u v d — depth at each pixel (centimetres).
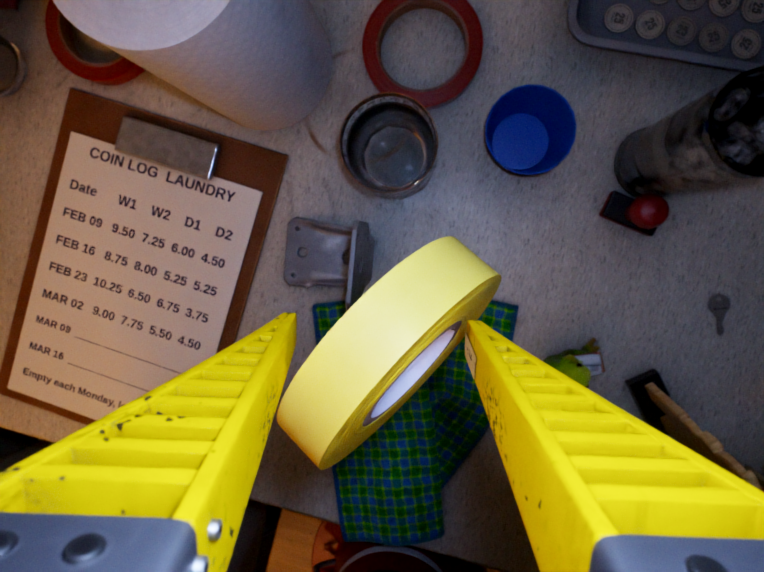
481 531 54.6
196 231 54.8
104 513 8.1
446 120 51.9
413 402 51.8
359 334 14.4
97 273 56.2
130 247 55.6
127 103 55.0
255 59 37.2
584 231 51.4
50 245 56.5
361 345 14.3
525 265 52.2
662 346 51.5
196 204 54.6
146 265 55.6
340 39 52.4
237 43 34.0
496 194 52.0
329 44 52.1
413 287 14.8
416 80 51.9
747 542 7.2
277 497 56.5
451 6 49.3
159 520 7.1
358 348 14.3
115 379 56.8
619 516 8.1
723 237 50.2
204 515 7.5
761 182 49.5
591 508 7.8
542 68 50.7
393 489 53.3
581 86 50.5
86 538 6.6
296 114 51.0
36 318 57.2
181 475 8.1
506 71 51.0
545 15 50.3
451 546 55.0
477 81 51.4
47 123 56.0
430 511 53.5
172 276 55.4
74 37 55.0
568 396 11.6
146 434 9.6
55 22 53.3
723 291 50.5
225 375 12.1
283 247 54.5
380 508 53.9
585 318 52.0
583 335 52.1
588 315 51.9
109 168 55.2
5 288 57.8
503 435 12.0
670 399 46.4
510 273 52.4
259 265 54.8
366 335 14.3
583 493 8.1
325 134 53.2
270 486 56.5
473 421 53.5
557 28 50.3
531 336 52.6
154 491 8.0
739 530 8.2
